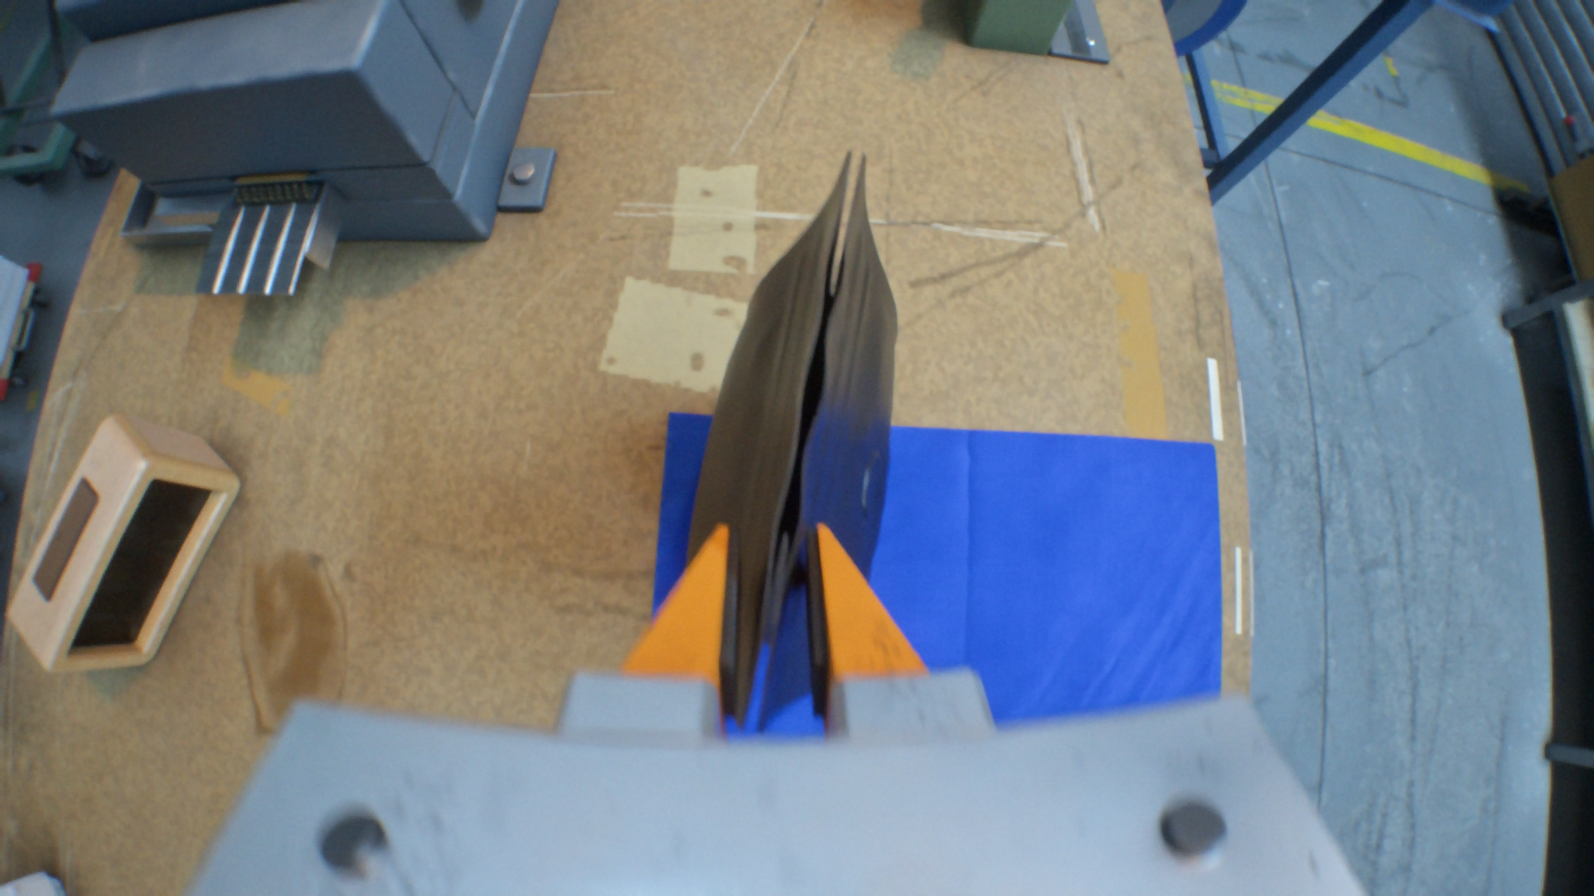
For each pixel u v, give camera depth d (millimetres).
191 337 321
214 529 290
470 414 322
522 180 343
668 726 71
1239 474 337
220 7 205
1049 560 320
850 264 134
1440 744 1121
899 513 321
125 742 259
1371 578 1214
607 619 302
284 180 267
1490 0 589
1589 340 1184
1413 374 1350
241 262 260
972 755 57
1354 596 1203
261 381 318
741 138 369
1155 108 397
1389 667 1165
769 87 379
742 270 349
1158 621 314
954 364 343
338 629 290
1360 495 1261
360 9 207
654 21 389
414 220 317
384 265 339
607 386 329
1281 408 1299
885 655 88
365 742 52
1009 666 306
